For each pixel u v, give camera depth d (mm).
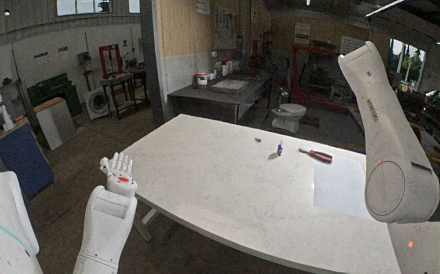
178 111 1573
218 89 1448
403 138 143
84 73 3654
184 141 967
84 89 4152
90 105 3108
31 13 1873
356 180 646
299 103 4011
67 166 1902
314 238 446
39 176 1396
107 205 274
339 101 3686
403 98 2173
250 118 2488
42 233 985
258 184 675
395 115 168
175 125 1147
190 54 1618
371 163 187
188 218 540
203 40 1754
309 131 2726
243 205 587
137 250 1084
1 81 1787
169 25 1232
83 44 3634
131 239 1160
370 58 233
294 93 4192
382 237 382
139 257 1036
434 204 96
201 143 947
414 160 122
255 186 666
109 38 4361
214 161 810
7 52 1708
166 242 1173
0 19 1191
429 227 70
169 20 1211
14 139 1054
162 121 1539
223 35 2115
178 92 1502
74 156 2118
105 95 3108
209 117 2361
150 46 1188
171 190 649
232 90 1395
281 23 4786
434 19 2628
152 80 1351
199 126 1128
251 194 630
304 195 608
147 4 1002
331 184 644
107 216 256
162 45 1242
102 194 284
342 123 3044
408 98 2042
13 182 83
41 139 2607
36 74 2641
